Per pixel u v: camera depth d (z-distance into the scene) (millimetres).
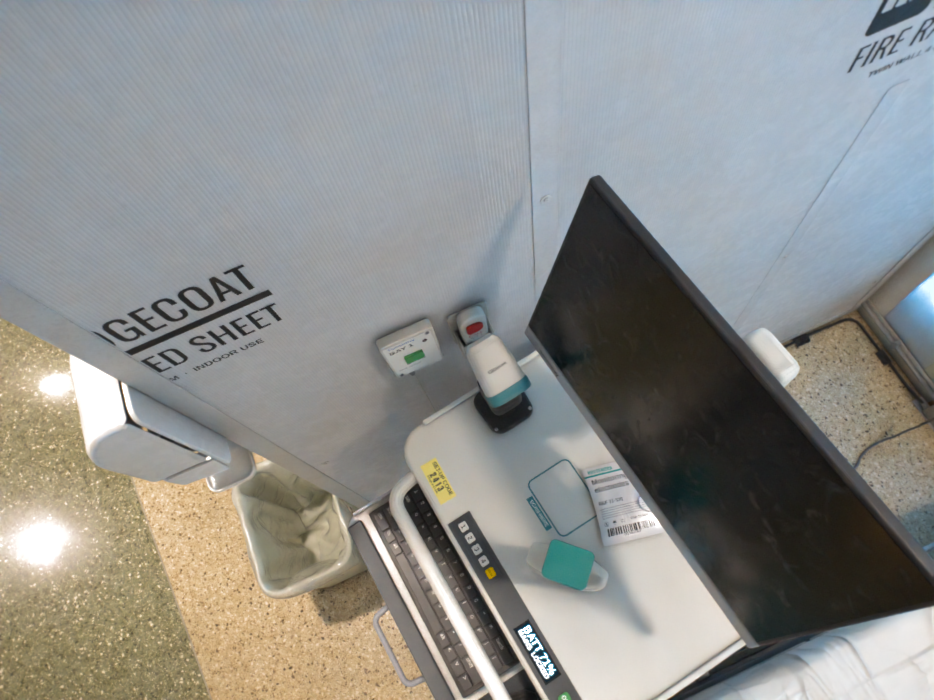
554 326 887
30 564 2225
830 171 1136
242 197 626
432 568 1039
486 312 1047
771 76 812
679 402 720
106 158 527
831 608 642
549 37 605
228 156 576
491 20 563
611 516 1020
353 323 922
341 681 1988
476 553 1027
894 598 570
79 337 701
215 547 2177
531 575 1013
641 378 763
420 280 894
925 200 1502
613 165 839
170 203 595
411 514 1232
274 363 928
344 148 624
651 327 710
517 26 580
